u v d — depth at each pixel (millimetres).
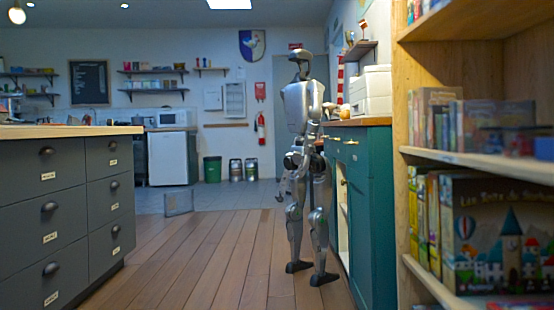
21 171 1418
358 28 3509
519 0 829
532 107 896
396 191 1201
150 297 1923
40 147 1526
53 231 1594
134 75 6123
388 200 1300
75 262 1749
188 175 5646
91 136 1949
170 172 5540
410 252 1206
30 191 1462
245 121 6215
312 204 3601
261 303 1807
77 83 6067
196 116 6170
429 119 1002
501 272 911
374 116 1314
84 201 1833
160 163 5532
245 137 6219
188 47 6156
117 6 5068
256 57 6151
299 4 5142
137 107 6133
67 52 6072
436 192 986
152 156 5525
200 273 2208
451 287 924
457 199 904
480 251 908
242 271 2213
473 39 1198
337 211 2214
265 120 6230
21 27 6038
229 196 4653
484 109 845
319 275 2000
